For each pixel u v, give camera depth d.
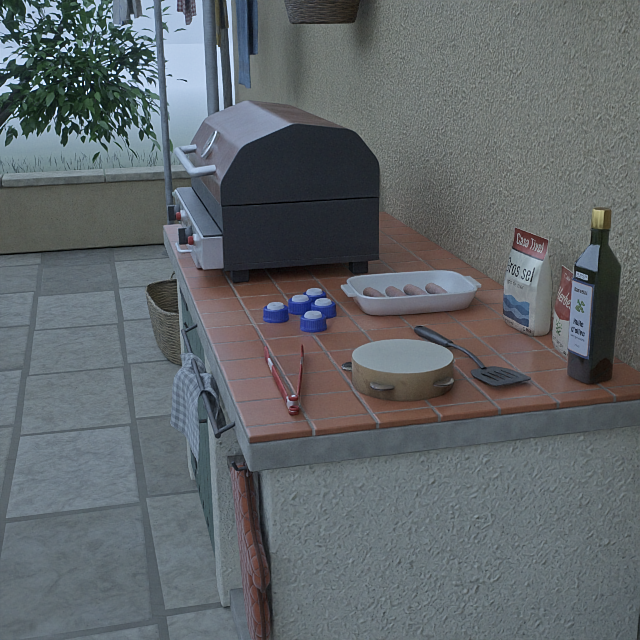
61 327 4.555
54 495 2.944
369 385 1.552
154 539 2.687
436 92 2.500
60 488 2.987
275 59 4.557
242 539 1.532
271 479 1.462
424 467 1.519
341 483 1.493
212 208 2.326
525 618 1.656
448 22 2.377
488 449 1.537
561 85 1.840
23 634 2.282
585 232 1.797
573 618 1.680
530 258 1.818
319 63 3.714
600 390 1.569
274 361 1.723
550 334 1.845
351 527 1.520
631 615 1.710
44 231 5.992
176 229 2.809
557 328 1.740
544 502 1.593
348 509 1.509
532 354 1.739
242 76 4.109
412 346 1.643
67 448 3.267
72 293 5.118
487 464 1.545
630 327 1.671
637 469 1.618
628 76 1.611
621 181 1.660
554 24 1.847
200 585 2.466
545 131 1.921
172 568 2.544
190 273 2.324
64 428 3.428
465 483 1.546
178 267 2.437
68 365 4.050
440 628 1.619
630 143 1.622
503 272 2.179
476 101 2.248
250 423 1.461
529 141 1.994
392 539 1.545
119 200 6.044
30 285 5.275
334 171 2.187
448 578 1.593
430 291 2.082
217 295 2.136
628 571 1.678
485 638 1.648
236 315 1.991
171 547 2.644
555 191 1.900
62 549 2.645
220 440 2.232
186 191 2.710
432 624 1.613
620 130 1.649
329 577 1.538
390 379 1.528
